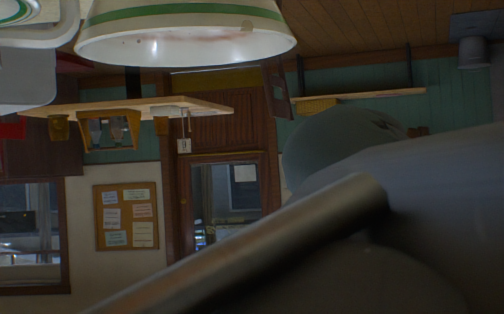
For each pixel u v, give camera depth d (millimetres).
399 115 6069
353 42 5624
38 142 6034
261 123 6506
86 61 3547
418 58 6032
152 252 6592
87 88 6771
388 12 4582
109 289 6687
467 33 5519
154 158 6604
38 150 6025
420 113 6027
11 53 1633
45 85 1678
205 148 6633
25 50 1655
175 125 6710
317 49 5858
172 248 6530
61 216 6807
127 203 6645
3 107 1662
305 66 6265
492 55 5870
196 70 6682
